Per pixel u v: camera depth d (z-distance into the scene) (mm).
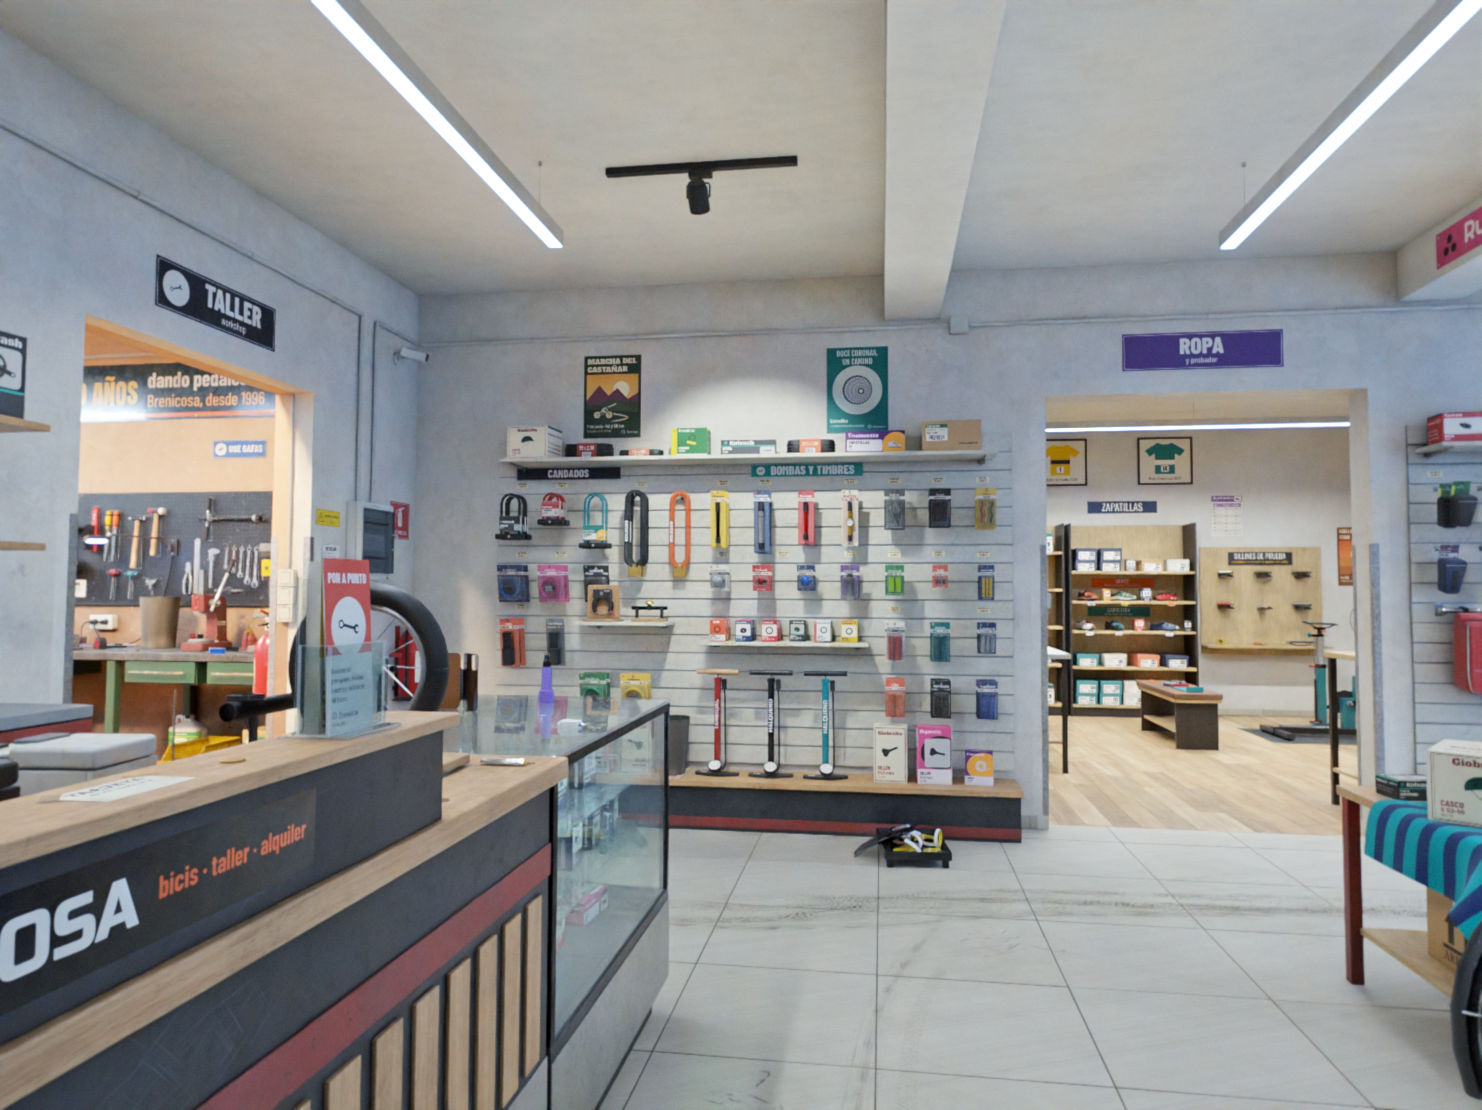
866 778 4865
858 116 3410
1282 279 4810
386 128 3513
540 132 3539
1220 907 3655
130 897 761
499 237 4593
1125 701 9224
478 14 2815
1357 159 3731
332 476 4636
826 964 3079
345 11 2358
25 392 2976
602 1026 2096
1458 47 2964
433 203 4192
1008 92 3242
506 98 3295
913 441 5029
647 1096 2272
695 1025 2643
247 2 2762
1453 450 4577
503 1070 1540
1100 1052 2498
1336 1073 2393
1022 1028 2634
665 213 4293
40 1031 674
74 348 3157
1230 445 9531
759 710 5083
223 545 5601
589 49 2995
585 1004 1986
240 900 891
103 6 2784
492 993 1495
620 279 5205
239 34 2922
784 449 5130
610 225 4436
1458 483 4431
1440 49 2975
